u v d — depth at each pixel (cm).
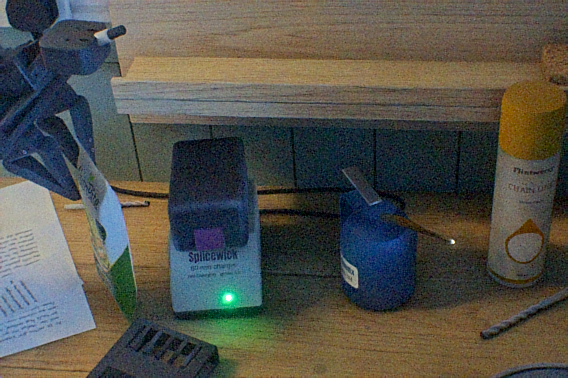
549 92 87.6
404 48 99.6
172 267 96.4
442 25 97.4
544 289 98.3
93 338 96.6
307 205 111.0
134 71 101.8
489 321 95.3
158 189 115.0
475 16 96.4
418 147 108.6
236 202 91.5
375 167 111.2
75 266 105.1
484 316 95.9
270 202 111.9
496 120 93.5
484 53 98.8
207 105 96.7
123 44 103.7
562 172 108.2
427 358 92.0
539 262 97.4
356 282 95.8
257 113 96.5
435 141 107.8
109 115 111.3
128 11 101.1
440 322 95.6
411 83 92.8
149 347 91.6
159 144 113.0
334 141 109.5
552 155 88.8
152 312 98.9
